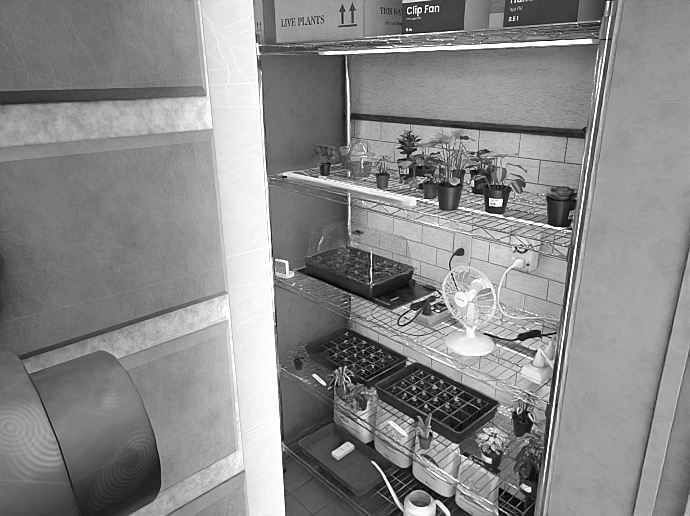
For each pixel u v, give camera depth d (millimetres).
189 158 167
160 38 152
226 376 198
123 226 158
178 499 201
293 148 2115
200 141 168
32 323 148
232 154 182
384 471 2210
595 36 1036
